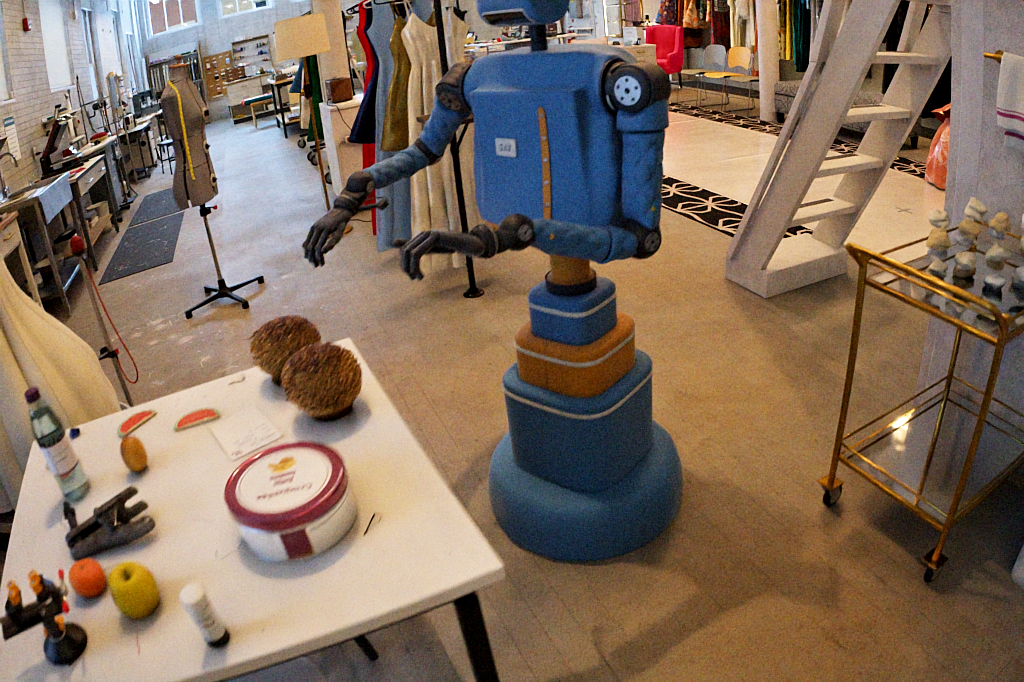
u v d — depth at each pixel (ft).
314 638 2.494
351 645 5.251
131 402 8.474
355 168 16.173
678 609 5.369
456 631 5.366
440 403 8.586
